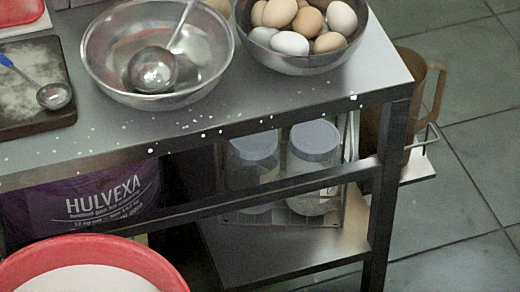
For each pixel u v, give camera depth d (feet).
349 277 7.363
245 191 5.742
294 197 6.291
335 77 5.484
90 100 5.368
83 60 5.208
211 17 5.472
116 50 5.521
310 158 6.174
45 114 5.197
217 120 5.284
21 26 5.680
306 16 5.375
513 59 8.790
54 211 6.322
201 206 5.673
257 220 6.535
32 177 5.106
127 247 5.247
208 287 7.304
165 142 5.221
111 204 6.377
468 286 7.317
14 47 5.505
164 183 7.902
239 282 6.237
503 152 8.118
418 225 7.660
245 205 5.746
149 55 5.435
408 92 5.515
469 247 7.533
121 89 5.400
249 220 6.535
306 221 6.493
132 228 5.594
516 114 8.379
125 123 5.267
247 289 6.271
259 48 5.259
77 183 6.167
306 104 5.358
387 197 6.064
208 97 5.386
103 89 5.211
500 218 7.703
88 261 5.344
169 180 7.921
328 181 5.823
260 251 6.384
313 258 6.352
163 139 5.205
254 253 6.374
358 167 5.856
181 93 5.068
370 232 6.343
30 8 5.758
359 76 5.490
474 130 8.265
